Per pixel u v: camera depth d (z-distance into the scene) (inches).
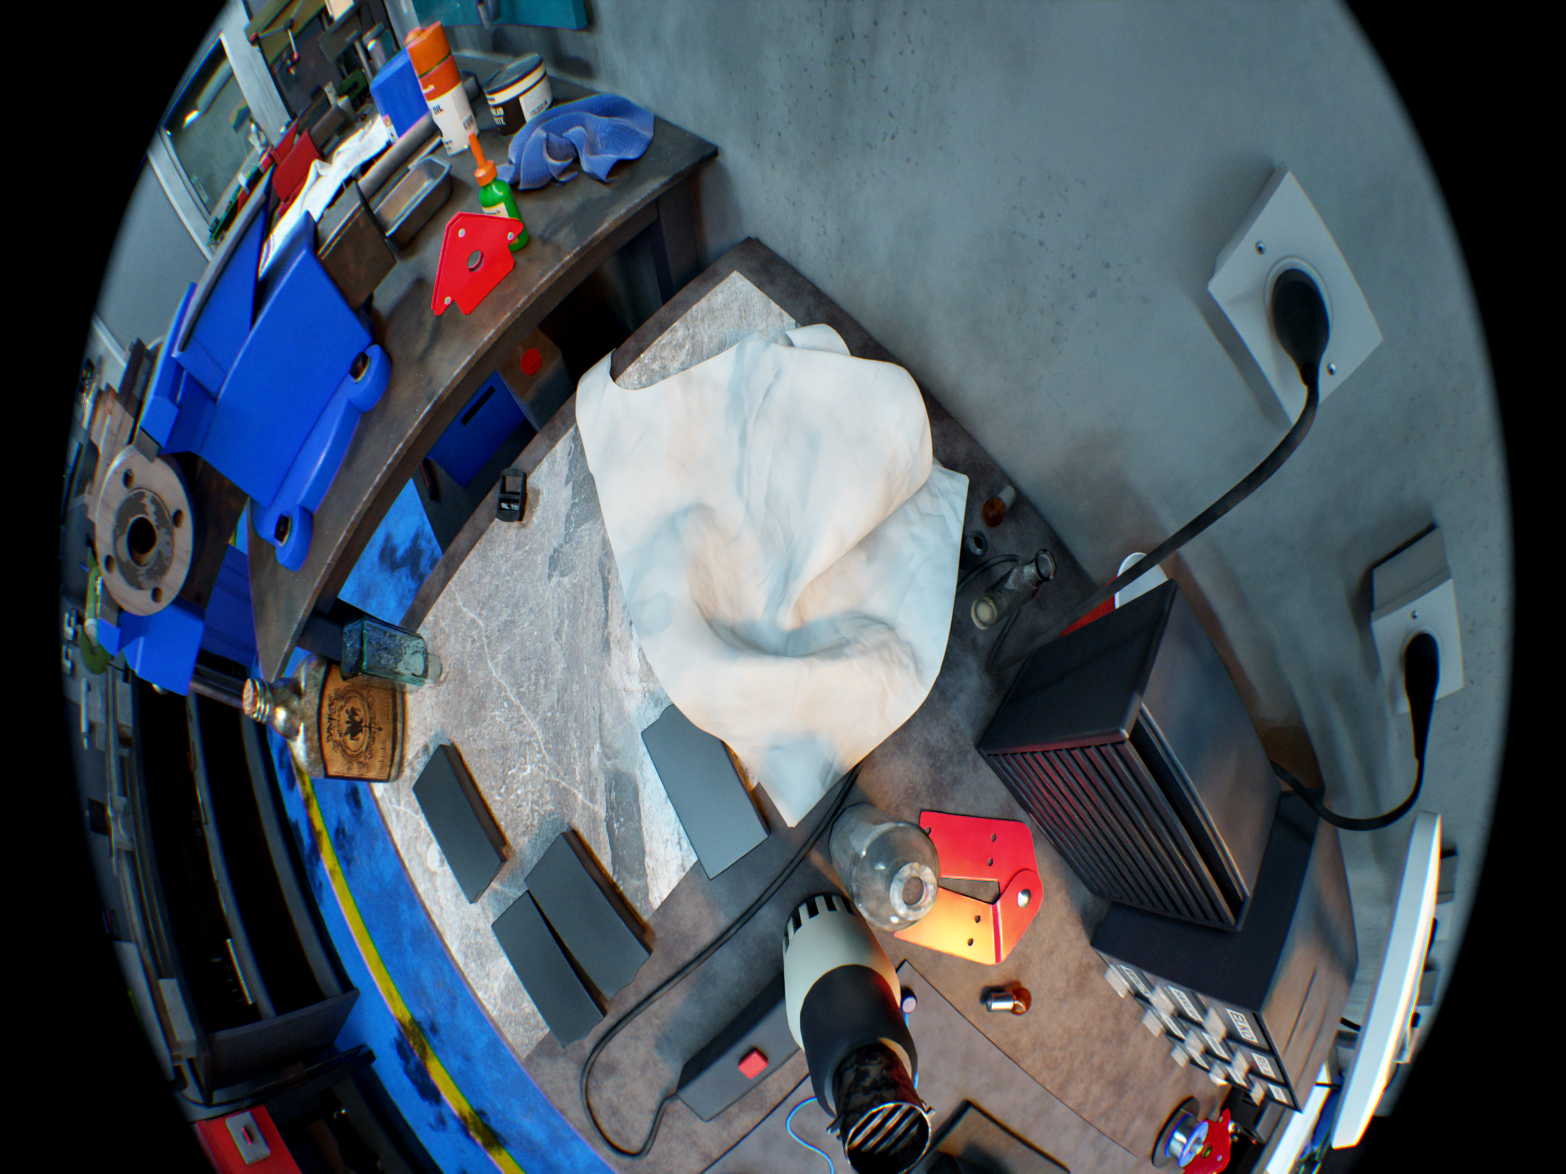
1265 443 7.31
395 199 15.62
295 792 37.18
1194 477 10.16
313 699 8.82
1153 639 7.86
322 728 9.08
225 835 26.38
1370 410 3.54
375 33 15.98
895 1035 6.45
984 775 14.54
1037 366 13.29
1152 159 6.15
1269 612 9.27
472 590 15.25
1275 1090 4.41
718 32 12.21
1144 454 11.50
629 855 13.49
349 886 35.63
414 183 16.17
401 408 13.24
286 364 9.18
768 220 18.68
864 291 17.53
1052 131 7.82
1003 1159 10.33
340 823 37.48
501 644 14.84
